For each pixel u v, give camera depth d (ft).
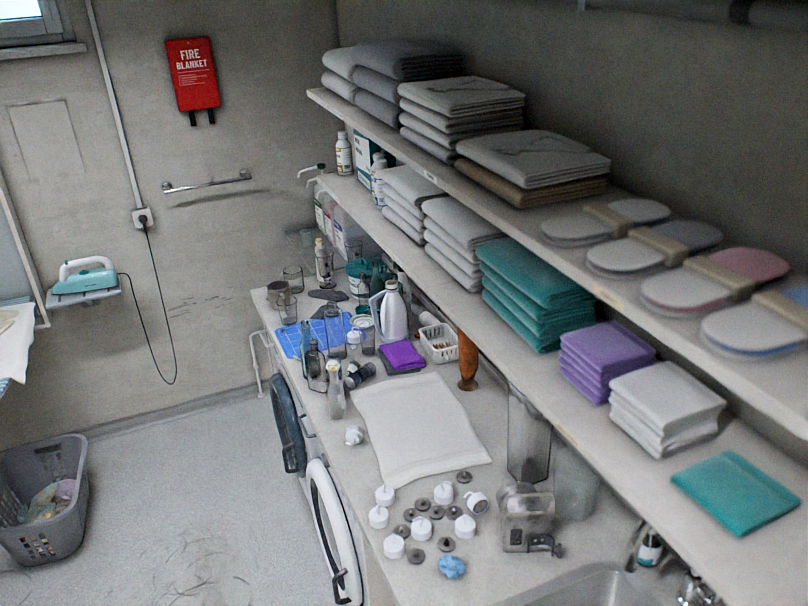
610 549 5.139
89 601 8.431
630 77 4.450
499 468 5.956
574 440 4.177
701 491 3.636
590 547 5.164
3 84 8.508
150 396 11.249
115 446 11.001
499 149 4.798
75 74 8.776
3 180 8.909
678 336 3.090
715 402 3.899
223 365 11.543
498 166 4.631
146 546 9.157
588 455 4.065
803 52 3.292
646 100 4.362
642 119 4.436
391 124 6.325
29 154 8.969
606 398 4.403
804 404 2.626
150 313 10.614
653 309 3.286
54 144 9.035
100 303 10.227
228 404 11.845
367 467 6.044
